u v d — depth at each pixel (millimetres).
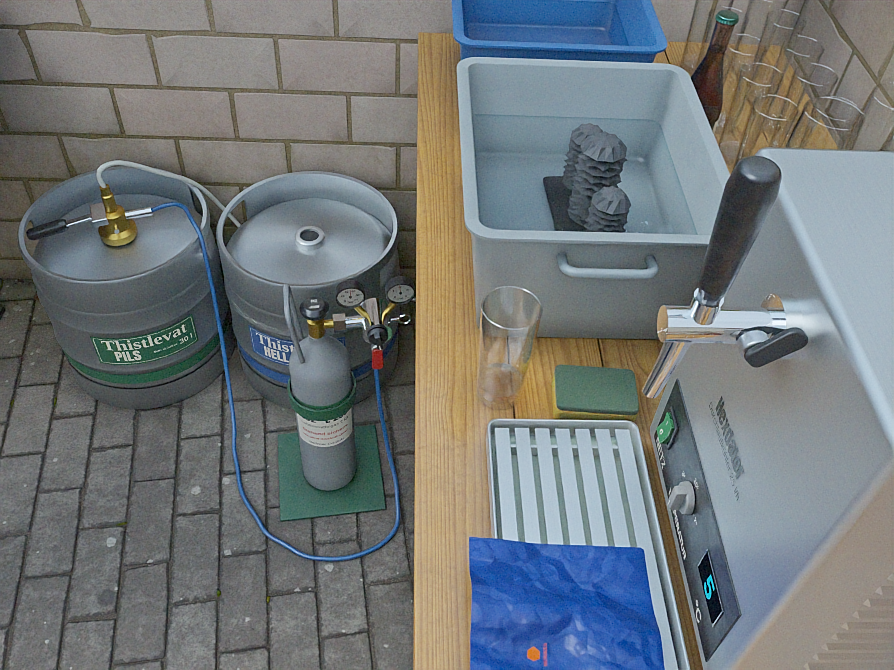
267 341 1765
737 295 700
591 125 1102
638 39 1331
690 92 1116
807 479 573
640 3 1337
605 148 1020
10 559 1642
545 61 1152
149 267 1715
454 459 929
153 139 1860
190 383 1901
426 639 790
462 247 1169
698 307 582
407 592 1635
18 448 1815
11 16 1644
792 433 597
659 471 904
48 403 1900
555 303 1001
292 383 1545
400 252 2121
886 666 697
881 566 566
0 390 1918
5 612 1570
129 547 1671
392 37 1692
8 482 1757
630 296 992
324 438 1624
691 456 799
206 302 1812
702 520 766
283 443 1850
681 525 823
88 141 1860
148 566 1645
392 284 1414
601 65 1152
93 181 1855
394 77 1758
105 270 1701
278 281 1708
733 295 709
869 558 558
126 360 1773
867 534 533
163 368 1822
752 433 665
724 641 714
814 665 694
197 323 1812
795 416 593
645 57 1245
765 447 641
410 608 1614
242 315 1754
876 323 536
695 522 784
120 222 1716
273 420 1899
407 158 1910
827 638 655
